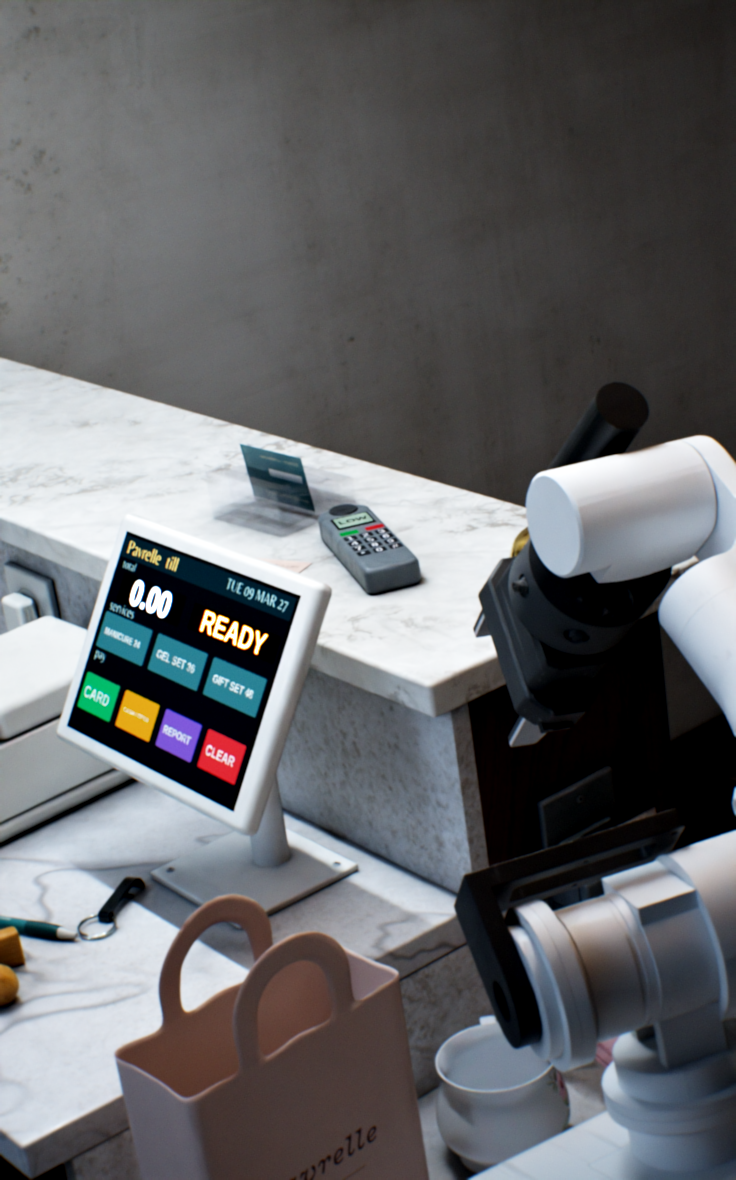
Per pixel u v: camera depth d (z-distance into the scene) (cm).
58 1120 155.3
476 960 83.7
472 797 172.4
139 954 174.9
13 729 192.5
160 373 290.2
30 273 275.2
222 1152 144.6
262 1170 147.4
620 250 336.5
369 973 155.2
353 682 174.6
